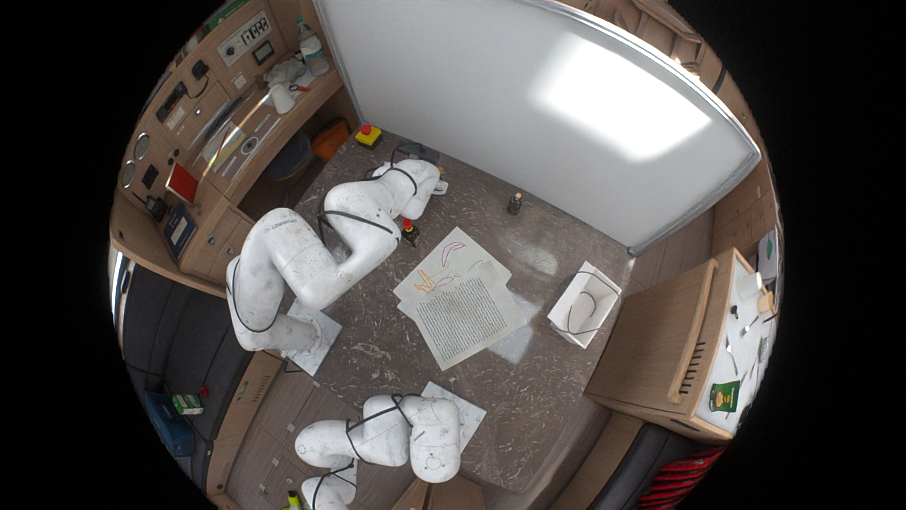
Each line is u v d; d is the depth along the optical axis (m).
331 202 0.450
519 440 0.743
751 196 1.153
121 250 0.452
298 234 0.413
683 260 1.631
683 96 0.361
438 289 0.881
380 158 1.029
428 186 0.683
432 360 0.824
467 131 0.847
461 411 0.765
